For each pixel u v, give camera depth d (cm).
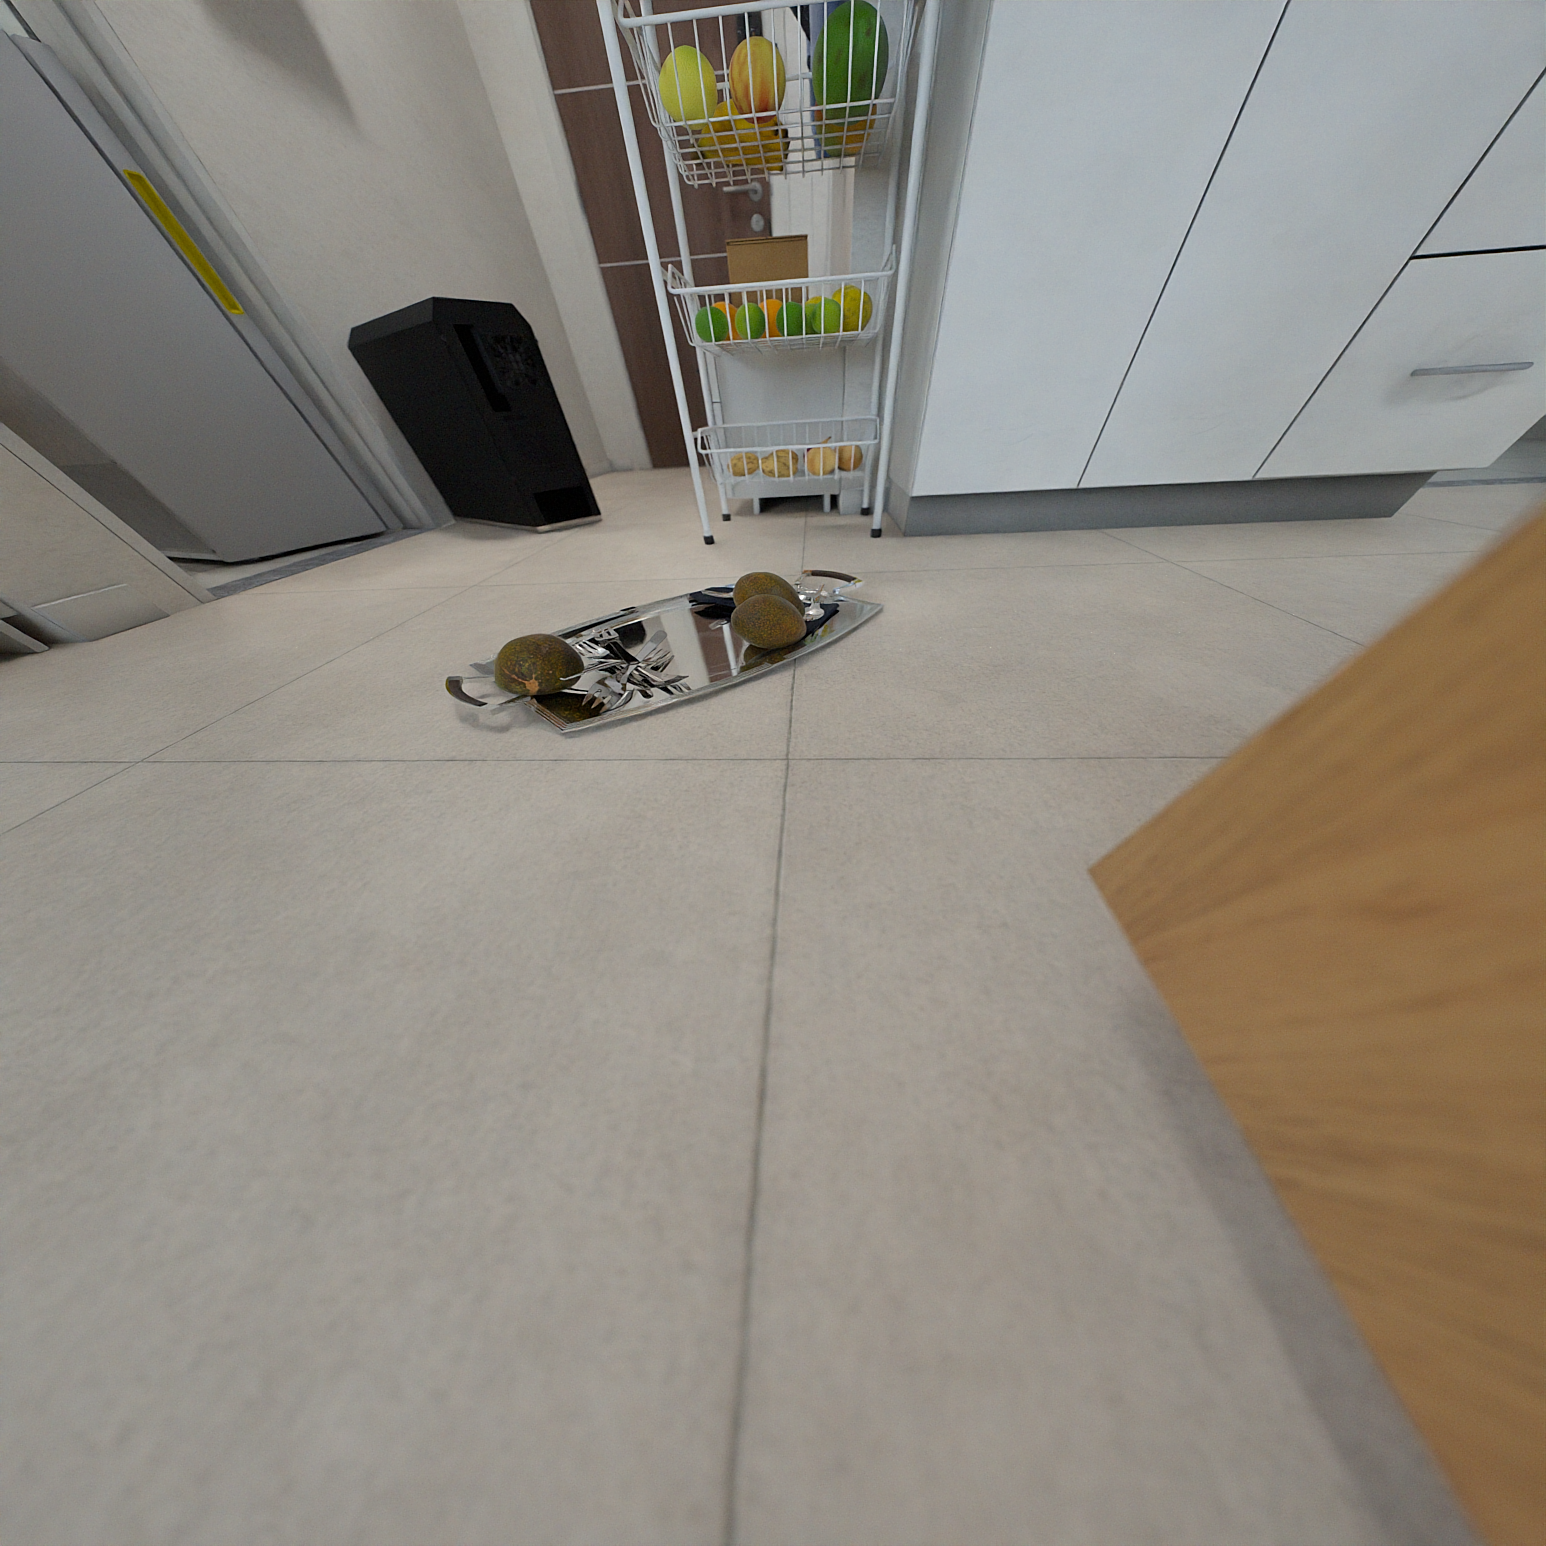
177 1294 15.7
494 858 30.8
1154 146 53.2
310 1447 13.2
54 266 77.1
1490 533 78.6
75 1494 12.8
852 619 59.8
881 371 97.4
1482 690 8.2
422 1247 16.3
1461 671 8.5
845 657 52.6
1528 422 72.7
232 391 97.8
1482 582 8.2
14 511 63.9
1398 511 94.0
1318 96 50.1
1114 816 31.0
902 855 29.3
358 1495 12.6
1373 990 9.8
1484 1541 8.2
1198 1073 19.3
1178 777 33.8
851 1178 17.2
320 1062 21.3
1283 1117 11.7
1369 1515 11.6
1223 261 60.2
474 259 150.6
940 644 54.1
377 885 29.5
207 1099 20.3
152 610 76.4
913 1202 16.6
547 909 27.4
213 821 35.3
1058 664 48.7
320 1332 14.9
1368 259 59.5
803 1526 11.9
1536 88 49.2
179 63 80.6
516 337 97.7
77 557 69.3
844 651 53.9
